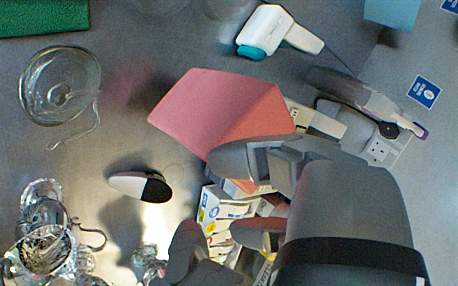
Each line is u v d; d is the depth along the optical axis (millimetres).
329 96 369
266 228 136
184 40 120
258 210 450
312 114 264
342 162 57
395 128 342
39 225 109
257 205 413
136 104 162
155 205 315
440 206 401
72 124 118
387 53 252
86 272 263
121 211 270
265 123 129
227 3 88
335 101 378
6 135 55
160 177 275
